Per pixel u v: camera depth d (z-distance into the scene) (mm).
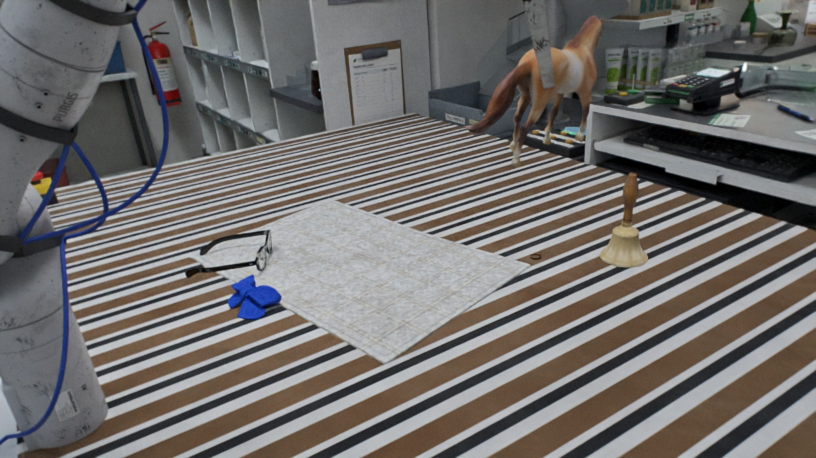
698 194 1429
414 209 1351
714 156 1427
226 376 836
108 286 1106
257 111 2765
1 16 521
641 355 819
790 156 1365
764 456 648
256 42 2662
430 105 2161
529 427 708
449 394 771
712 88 1426
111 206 1498
